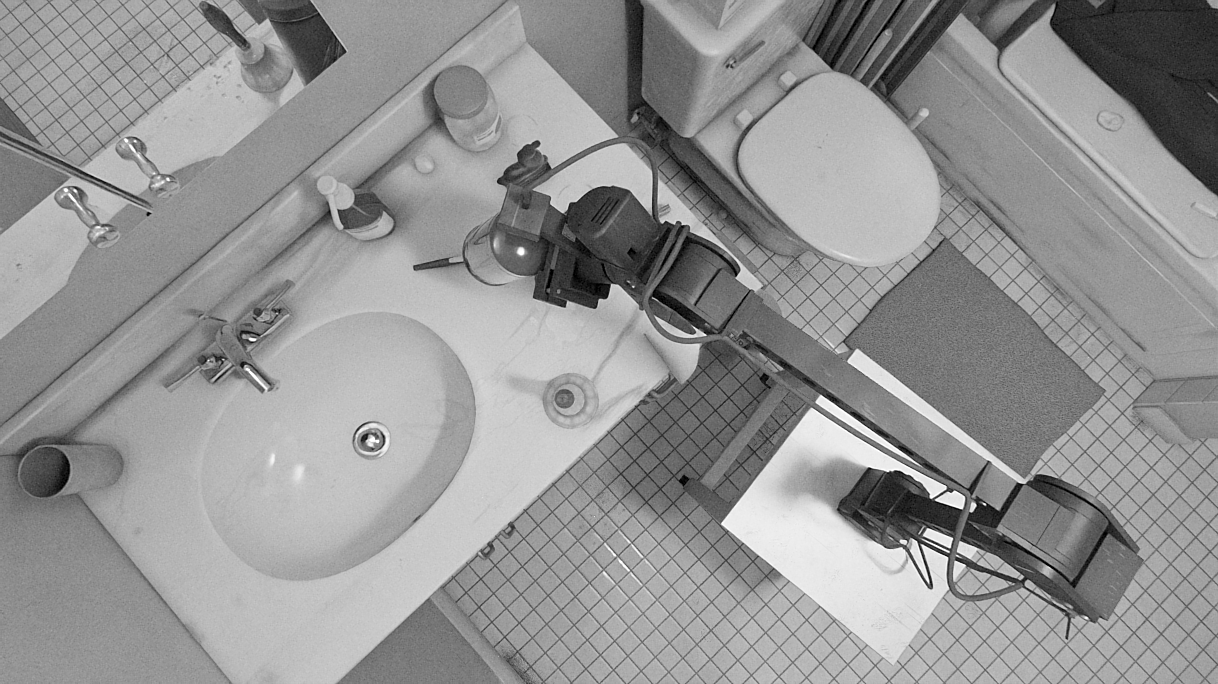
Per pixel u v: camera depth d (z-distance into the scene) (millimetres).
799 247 1738
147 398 960
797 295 1839
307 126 849
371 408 1093
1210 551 1762
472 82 898
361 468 1082
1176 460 1790
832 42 1662
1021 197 1703
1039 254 1809
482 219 995
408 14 824
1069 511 559
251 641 920
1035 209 1695
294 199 912
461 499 945
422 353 1083
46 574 810
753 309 579
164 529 938
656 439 1789
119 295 841
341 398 1090
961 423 1782
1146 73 1427
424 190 1000
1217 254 1432
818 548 1115
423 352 1081
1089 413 1804
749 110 1497
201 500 946
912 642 1730
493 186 1001
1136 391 1812
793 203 1424
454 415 1080
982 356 1810
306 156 894
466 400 1065
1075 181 1537
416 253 988
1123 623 1739
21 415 867
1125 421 1802
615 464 1780
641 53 1446
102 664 780
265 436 1055
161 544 935
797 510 1122
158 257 838
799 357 586
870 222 1418
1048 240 1738
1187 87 1464
